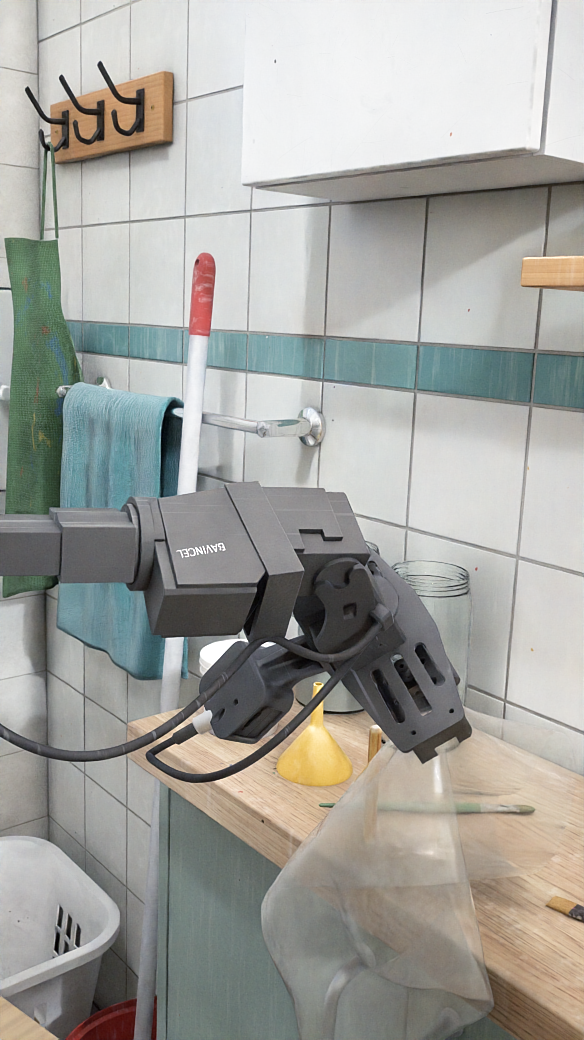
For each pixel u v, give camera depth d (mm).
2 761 1803
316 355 1148
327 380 1139
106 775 1679
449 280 980
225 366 1291
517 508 943
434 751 551
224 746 944
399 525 1072
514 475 942
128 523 454
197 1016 1020
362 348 1087
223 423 1172
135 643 1350
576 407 881
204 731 573
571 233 867
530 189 895
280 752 936
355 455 1113
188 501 474
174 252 1356
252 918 921
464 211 957
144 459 1295
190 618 452
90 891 1650
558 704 929
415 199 1004
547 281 656
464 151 761
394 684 564
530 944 661
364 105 839
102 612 1429
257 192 1202
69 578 440
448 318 986
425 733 540
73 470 1449
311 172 900
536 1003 610
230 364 1281
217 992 984
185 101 1302
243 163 976
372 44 825
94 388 1412
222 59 1229
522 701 962
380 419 1076
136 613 1357
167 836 1031
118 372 1509
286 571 457
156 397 1286
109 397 1364
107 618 1420
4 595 1560
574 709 915
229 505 480
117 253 1476
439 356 1000
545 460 913
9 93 1590
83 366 1595
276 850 811
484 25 735
